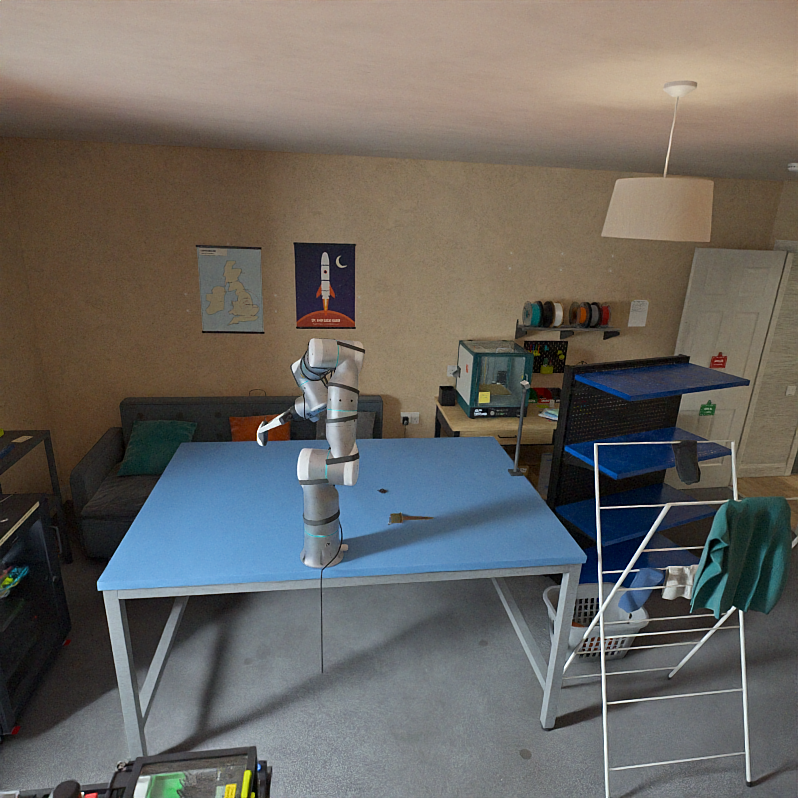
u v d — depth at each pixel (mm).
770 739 2380
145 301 3732
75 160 3407
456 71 1466
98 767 2144
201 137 3018
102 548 3277
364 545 2099
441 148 3078
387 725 2378
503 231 3932
